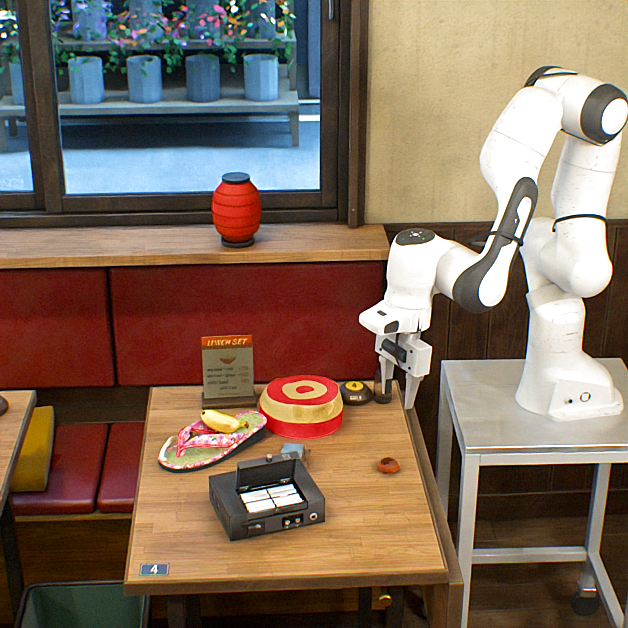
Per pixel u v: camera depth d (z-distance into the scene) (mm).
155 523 2090
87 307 2864
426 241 2043
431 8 2680
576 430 2338
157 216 2864
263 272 2863
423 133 2806
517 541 3210
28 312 2857
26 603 2651
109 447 2838
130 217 2860
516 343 3070
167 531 2068
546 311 2327
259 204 2715
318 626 2877
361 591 2690
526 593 3001
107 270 2866
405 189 2863
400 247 2048
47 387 2952
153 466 2265
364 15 2666
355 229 2855
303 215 2894
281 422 2364
